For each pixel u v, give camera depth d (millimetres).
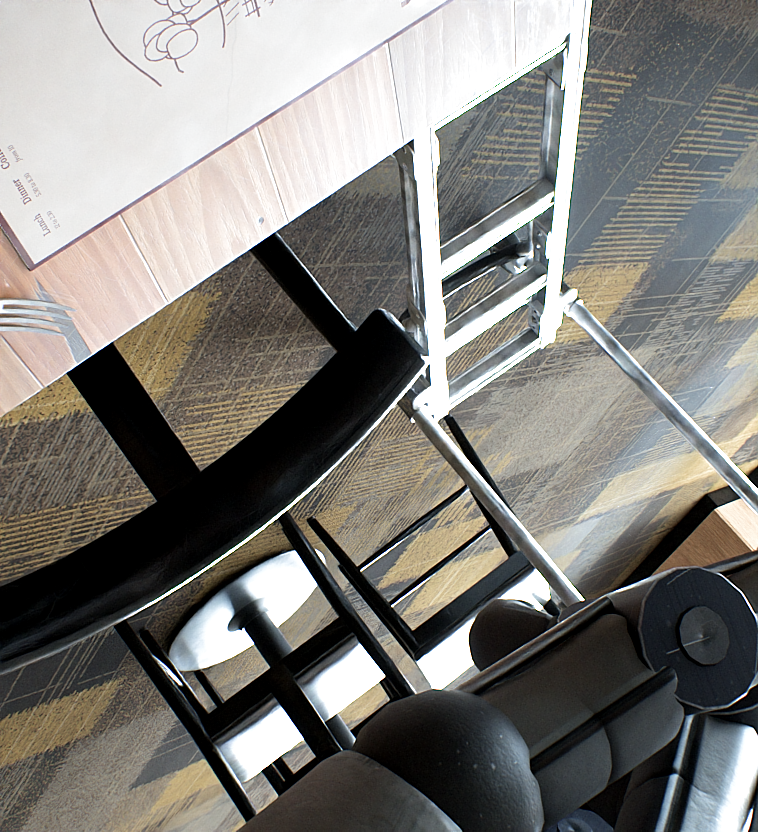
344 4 691
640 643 144
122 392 1174
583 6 1717
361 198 2258
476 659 200
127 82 635
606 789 192
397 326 1108
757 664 148
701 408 4759
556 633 149
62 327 736
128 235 728
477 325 2293
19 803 3455
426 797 127
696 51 2620
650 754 144
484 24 787
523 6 798
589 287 3211
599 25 2315
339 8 691
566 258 2992
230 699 2585
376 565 3806
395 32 736
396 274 2544
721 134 3008
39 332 733
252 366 2464
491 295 2297
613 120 2622
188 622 3178
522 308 3052
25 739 3150
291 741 2862
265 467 1146
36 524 2408
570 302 2457
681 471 5318
